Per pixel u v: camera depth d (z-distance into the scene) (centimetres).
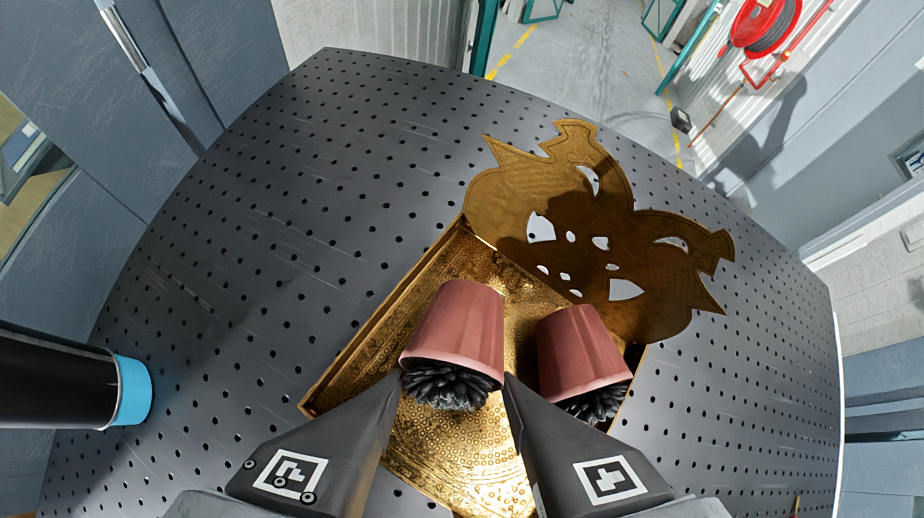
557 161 12.0
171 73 21.1
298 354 19.2
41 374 5.5
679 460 18.9
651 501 5.8
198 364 17.2
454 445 15.5
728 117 145.3
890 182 42.4
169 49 18.9
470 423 16.2
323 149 26.9
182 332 17.8
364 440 8.8
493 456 15.5
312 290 21.3
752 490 17.4
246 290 20.3
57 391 6.3
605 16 315.4
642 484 6.3
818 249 65.9
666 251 11.6
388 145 27.9
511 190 15.2
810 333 26.9
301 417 17.4
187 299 19.0
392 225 24.4
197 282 19.7
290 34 49.5
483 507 14.1
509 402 12.7
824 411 21.8
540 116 32.9
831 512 14.8
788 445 19.6
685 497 5.8
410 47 103.4
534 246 17.8
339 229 23.6
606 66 224.5
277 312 20.1
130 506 10.1
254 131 27.2
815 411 21.7
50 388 5.9
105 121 14.4
